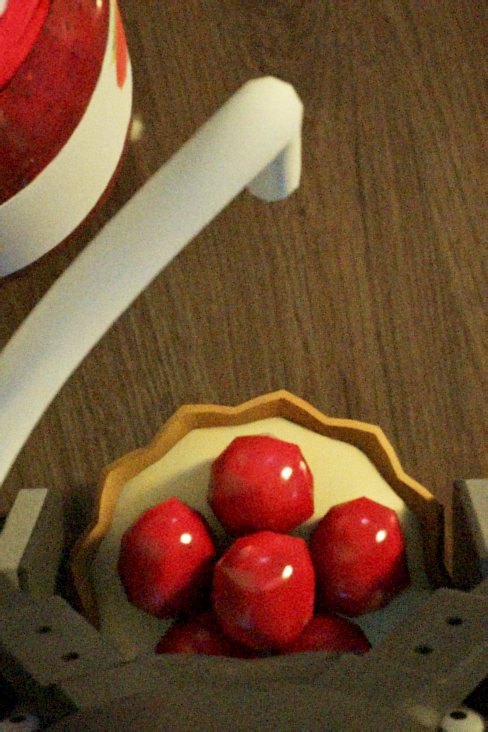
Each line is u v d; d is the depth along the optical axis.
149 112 0.300
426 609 0.203
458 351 0.294
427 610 0.202
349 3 0.302
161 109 0.300
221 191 0.092
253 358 0.293
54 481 0.290
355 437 0.271
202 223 0.094
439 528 0.268
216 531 0.264
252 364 0.293
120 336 0.294
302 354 0.293
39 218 0.249
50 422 0.292
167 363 0.293
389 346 0.294
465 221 0.297
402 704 0.174
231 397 0.292
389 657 0.190
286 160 0.108
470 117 0.299
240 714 0.137
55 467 0.291
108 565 0.268
